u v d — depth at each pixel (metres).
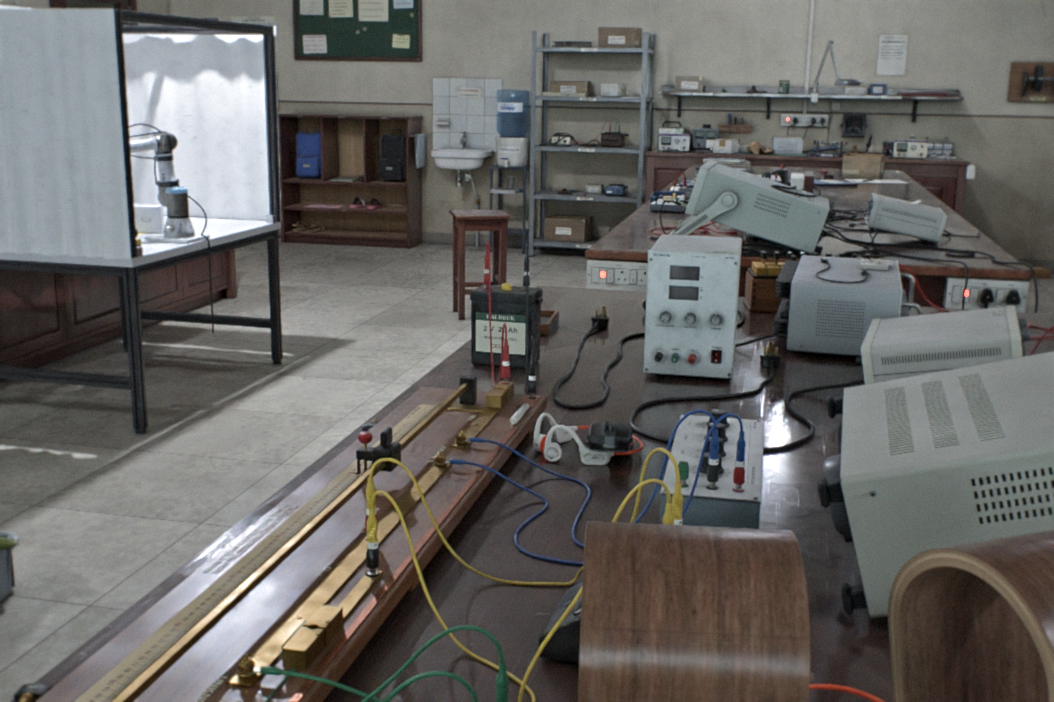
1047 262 8.767
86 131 4.230
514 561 1.198
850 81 8.106
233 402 4.956
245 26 5.034
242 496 3.848
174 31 5.378
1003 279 3.199
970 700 0.688
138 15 4.248
